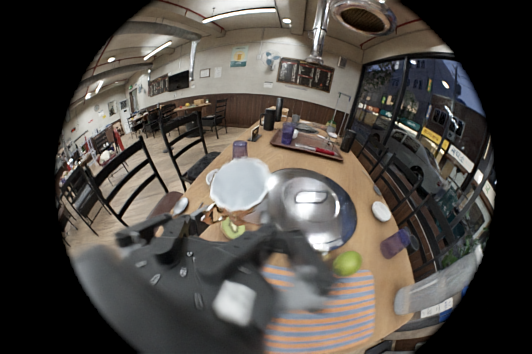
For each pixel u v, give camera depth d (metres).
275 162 0.531
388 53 0.668
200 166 0.874
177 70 1.910
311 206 0.351
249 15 0.806
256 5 0.518
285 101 2.540
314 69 1.922
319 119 2.693
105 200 0.202
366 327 0.089
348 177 0.529
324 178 0.469
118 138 0.853
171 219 0.082
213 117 2.161
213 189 0.112
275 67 2.020
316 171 0.523
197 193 0.341
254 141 0.671
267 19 0.976
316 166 0.556
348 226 0.306
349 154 0.767
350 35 0.941
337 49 1.460
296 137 0.773
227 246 0.053
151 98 2.376
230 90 2.449
